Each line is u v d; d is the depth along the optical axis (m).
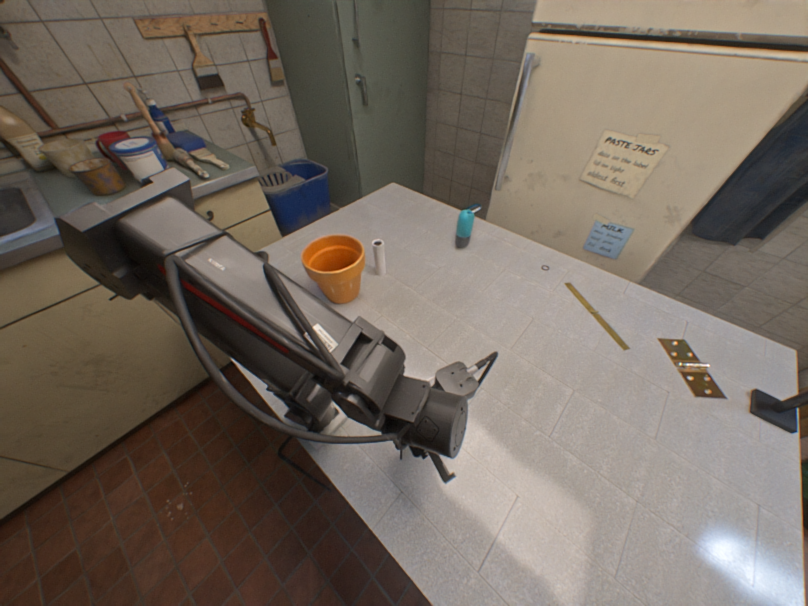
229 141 1.378
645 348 0.612
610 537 0.402
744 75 0.528
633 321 0.661
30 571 0.941
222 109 1.297
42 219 0.752
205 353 0.197
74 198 0.832
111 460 1.162
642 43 0.589
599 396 0.540
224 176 0.925
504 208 1.011
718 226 1.098
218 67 1.216
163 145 0.967
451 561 0.385
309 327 0.226
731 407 0.526
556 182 0.848
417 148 1.703
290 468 1.143
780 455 0.472
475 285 0.742
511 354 0.602
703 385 0.552
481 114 1.472
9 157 0.938
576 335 0.635
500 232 0.902
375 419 0.266
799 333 1.149
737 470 0.457
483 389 0.550
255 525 1.022
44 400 0.881
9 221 0.908
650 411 0.521
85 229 0.187
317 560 0.958
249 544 0.986
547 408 0.525
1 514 0.947
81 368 0.913
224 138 1.357
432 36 1.411
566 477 0.451
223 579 0.928
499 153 1.527
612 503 0.428
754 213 1.024
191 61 1.146
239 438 1.218
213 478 1.119
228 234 0.240
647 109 0.636
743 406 0.527
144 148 0.812
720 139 0.592
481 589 0.367
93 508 1.055
